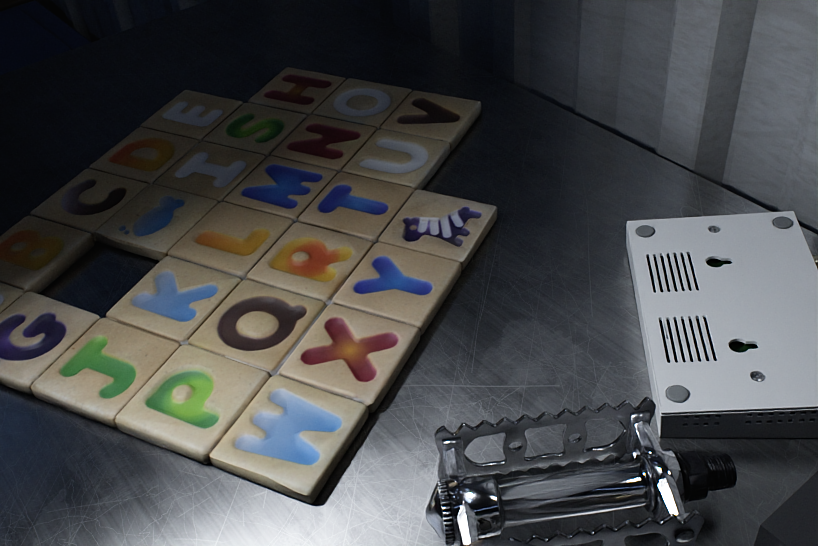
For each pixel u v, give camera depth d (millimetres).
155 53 722
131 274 506
